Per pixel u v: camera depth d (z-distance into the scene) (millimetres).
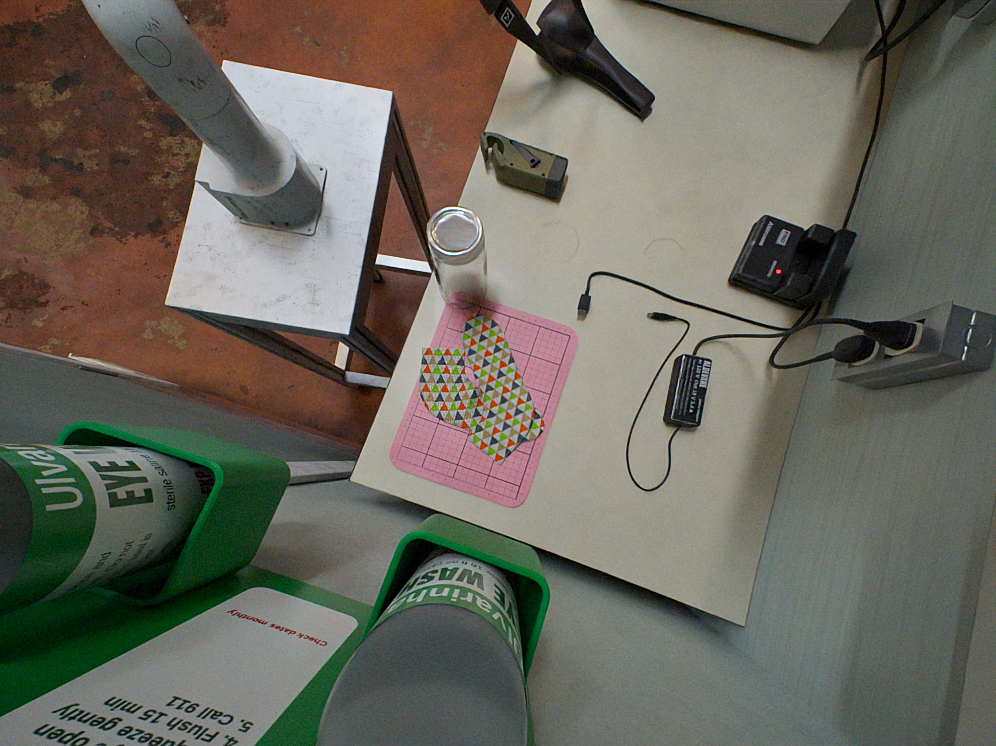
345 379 1177
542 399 547
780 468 537
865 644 370
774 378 553
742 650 504
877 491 405
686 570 519
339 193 652
